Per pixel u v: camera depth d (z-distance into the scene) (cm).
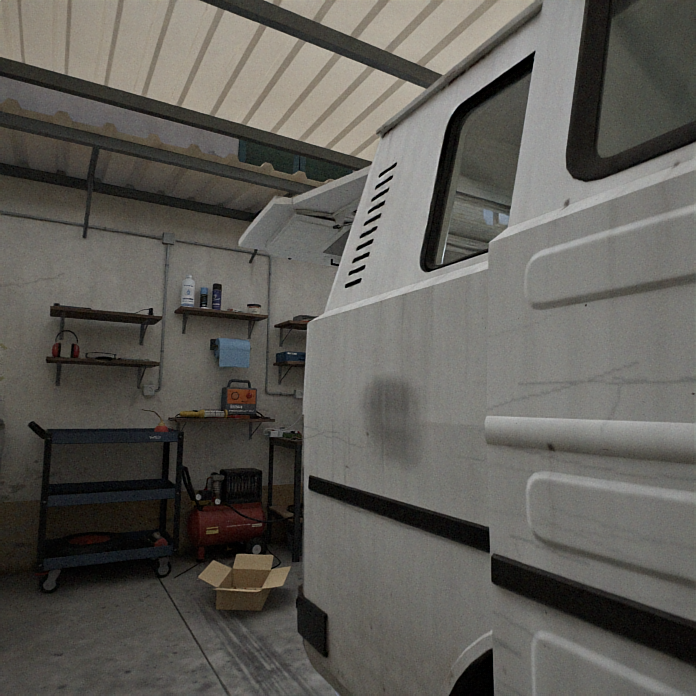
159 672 193.8
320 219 210.5
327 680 133.5
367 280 134.2
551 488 61.3
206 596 271.8
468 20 234.7
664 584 49.8
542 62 82.0
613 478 55.0
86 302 331.3
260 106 303.6
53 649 209.3
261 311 390.7
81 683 184.5
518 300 68.9
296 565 327.2
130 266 346.6
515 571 65.2
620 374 55.3
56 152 294.4
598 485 56.1
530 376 65.8
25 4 224.8
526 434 64.9
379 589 110.8
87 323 330.5
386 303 116.1
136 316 314.7
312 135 336.1
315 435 140.6
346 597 122.7
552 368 63.0
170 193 354.6
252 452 377.4
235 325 379.6
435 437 96.8
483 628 84.2
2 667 193.7
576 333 60.6
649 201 54.4
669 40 118.3
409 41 246.6
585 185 66.6
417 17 234.6
